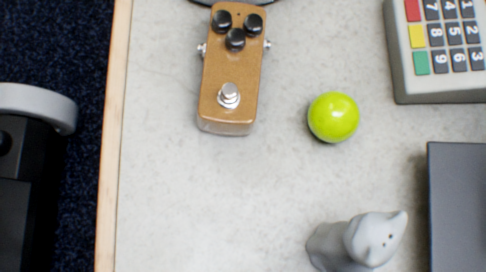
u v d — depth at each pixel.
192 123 0.445
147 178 0.433
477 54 0.423
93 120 1.199
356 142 0.448
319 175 0.441
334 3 0.476
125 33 0.460
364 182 0.441
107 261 0.416
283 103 0.453
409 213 0.437
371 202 0.438
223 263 0.421
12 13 1.247
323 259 0.405
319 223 0.432
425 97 0.438
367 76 0.462
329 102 0.418
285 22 0.469
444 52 0.428
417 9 0.439
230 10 0.432
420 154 0.449
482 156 0.409
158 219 0.426
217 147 0.441
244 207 0.432
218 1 0.455
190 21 0.465
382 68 0.465
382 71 0.464
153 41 0.459
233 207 0.431
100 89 1.216
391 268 0.426
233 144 0.443
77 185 1.164
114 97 0.446
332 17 0.473
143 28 0.461
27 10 1.251
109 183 0.430
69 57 1.229
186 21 0.465
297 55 0.463
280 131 0.447
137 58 0.455
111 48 0.457
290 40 0.466
